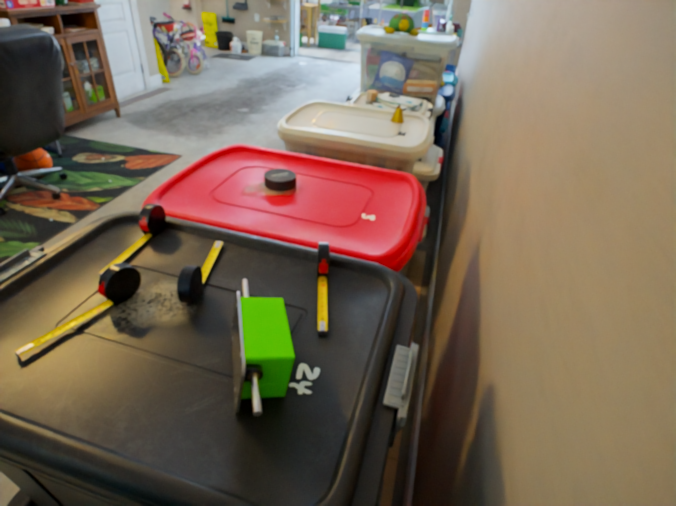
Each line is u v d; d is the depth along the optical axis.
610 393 0.293
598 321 0.332
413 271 2.504
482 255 0.925
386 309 0.579
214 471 0.392
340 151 1.472
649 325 0.264
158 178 3.320
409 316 0.586
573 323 0.378
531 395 0.446
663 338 0.248
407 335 0.555
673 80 0.294
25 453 0.394
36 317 0.538
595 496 0.285
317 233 0.821
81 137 3.927
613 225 0.340
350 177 1.050
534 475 0.395
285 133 1.430
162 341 0.519
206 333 0.535
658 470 0.229
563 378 0.375
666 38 0.316
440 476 0.884
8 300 0.560
